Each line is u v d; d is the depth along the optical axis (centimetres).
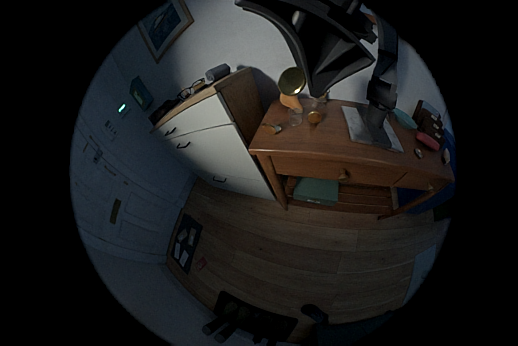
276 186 50.3
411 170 12.1
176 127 39.8
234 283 67.7
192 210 124.9
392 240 42.6
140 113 61.6
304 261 67.4
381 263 37.5
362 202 59.3
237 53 29.1
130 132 56.3
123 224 47.3
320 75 6.9
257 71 35.8
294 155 26.4
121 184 51.7
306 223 84.4
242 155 45.8
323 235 74.4
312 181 69.1
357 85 25.6
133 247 50.7
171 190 116.0
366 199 59.0
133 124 57.4
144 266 51.0
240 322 34.9
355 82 25.1
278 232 87.1
